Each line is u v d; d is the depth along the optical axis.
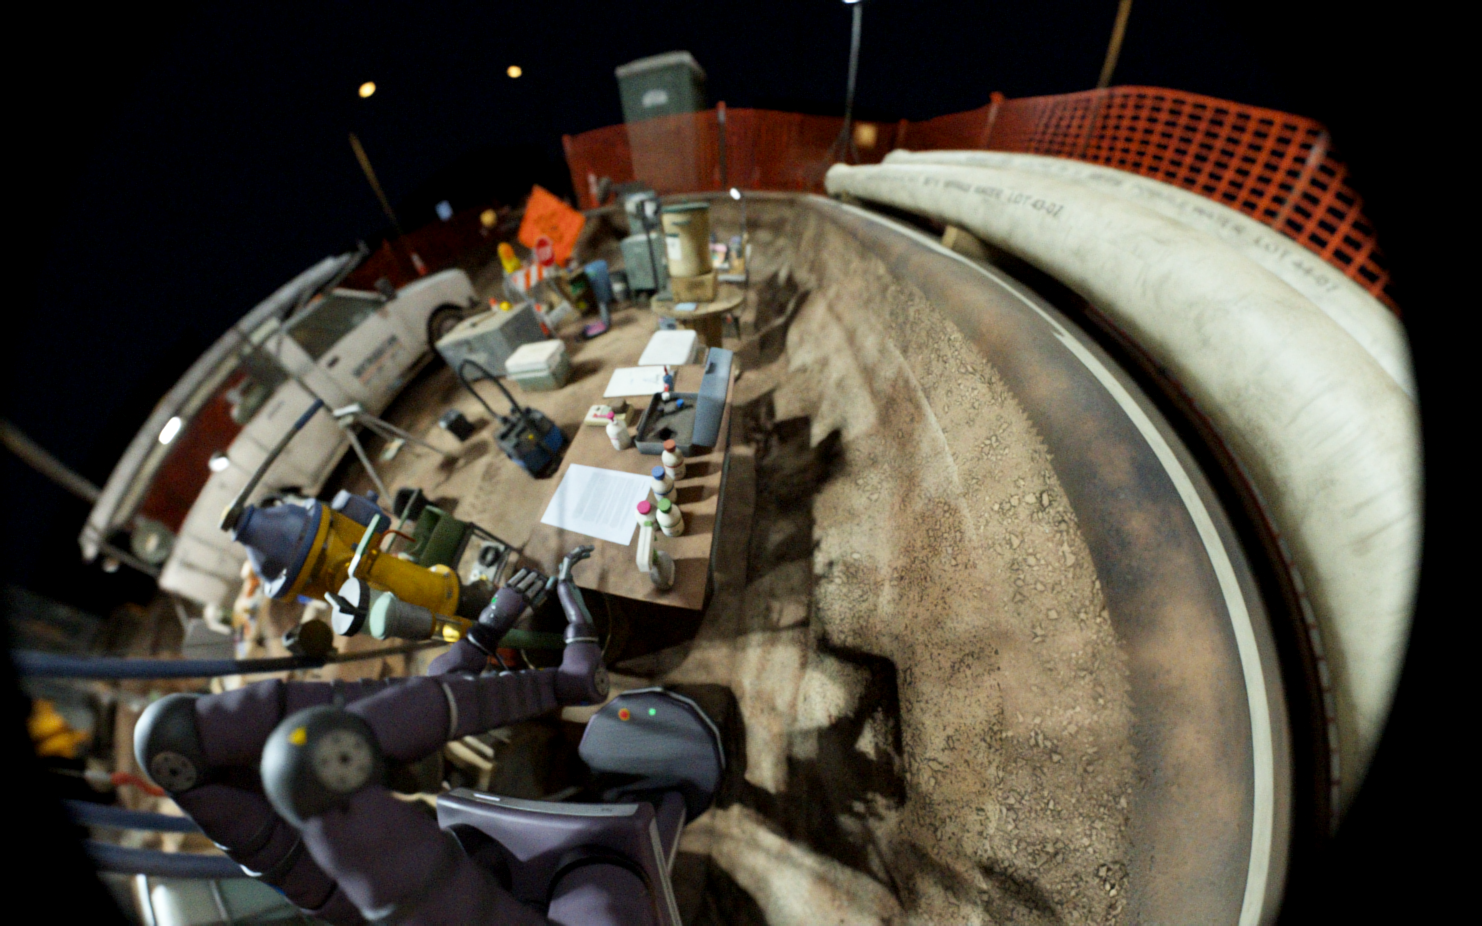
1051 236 0.279
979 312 0.395
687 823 0.656
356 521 0.445
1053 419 0.257
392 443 1.732
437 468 2.054
